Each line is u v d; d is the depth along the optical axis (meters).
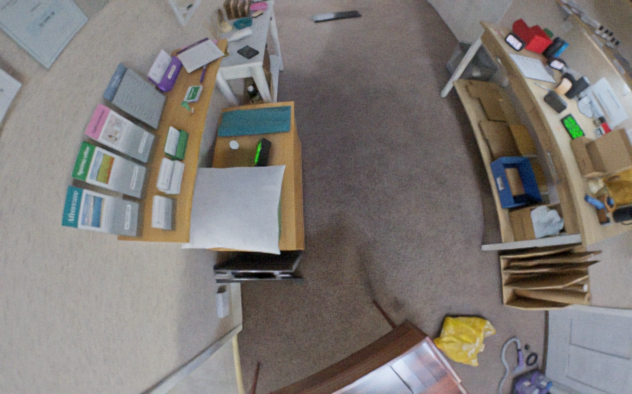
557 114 0.833
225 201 0.785
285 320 1.359
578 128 0.743
